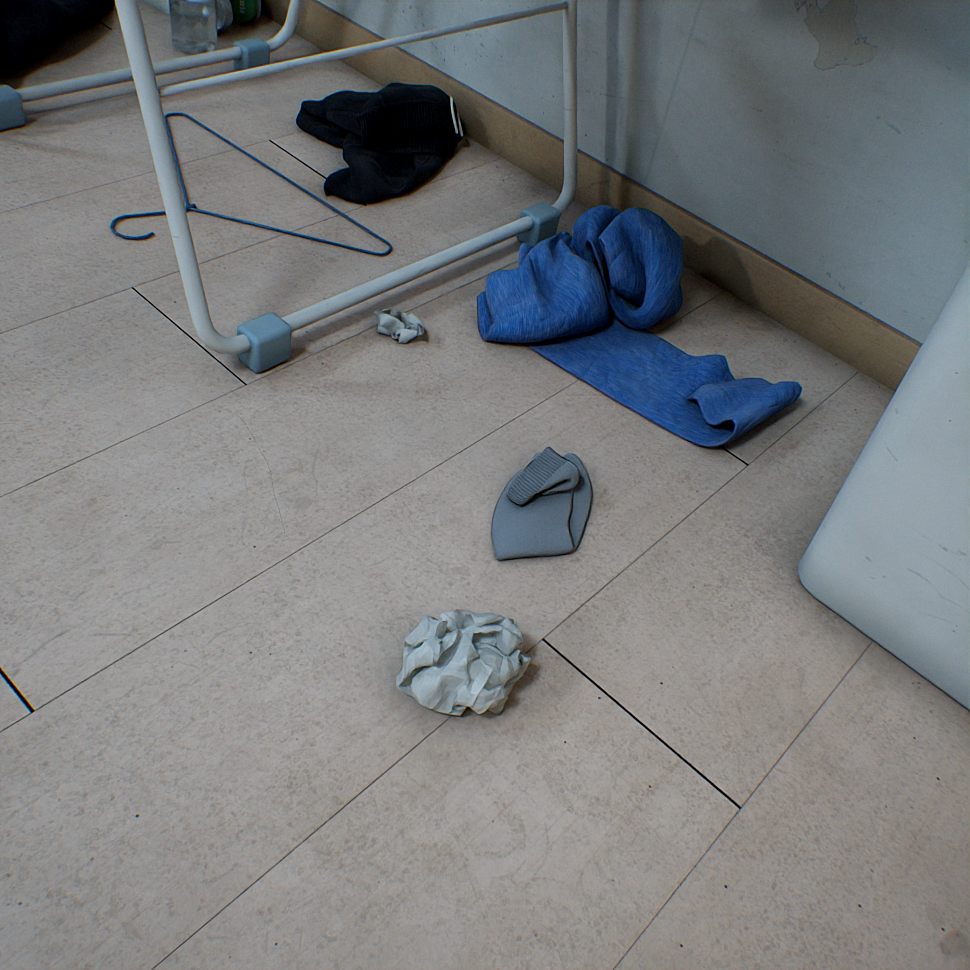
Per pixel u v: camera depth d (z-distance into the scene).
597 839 0.618
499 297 0.967
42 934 0.524
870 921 0.611
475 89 1.273
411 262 1.061
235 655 0.669
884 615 0.757
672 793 0.651
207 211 1.056
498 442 0.874
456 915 0.569
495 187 1.218
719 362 0.985
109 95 1.214
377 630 0.704
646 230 0.983
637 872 0.607
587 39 1.124
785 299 1.086
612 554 0.799
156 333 0.900
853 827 0.657
